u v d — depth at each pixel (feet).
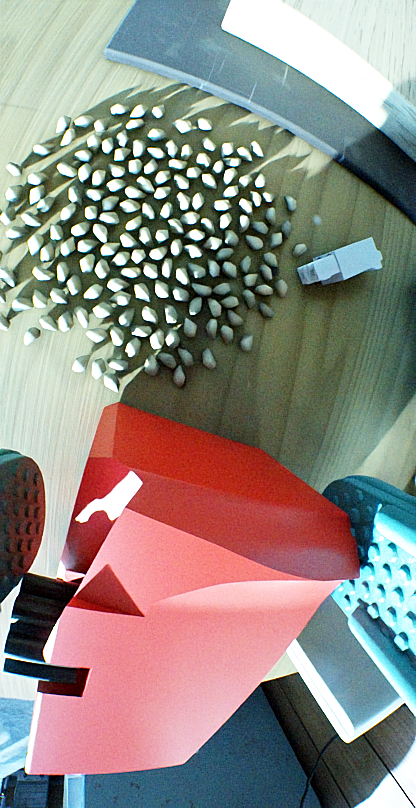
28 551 0.165
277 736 1.332
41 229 0.197
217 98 0.215
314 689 0.310
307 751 1.187
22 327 0.209
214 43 0.185
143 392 0.255
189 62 0.185
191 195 0.232
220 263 0.254
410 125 0.238
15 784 3.483
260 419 0.299
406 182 0.297
